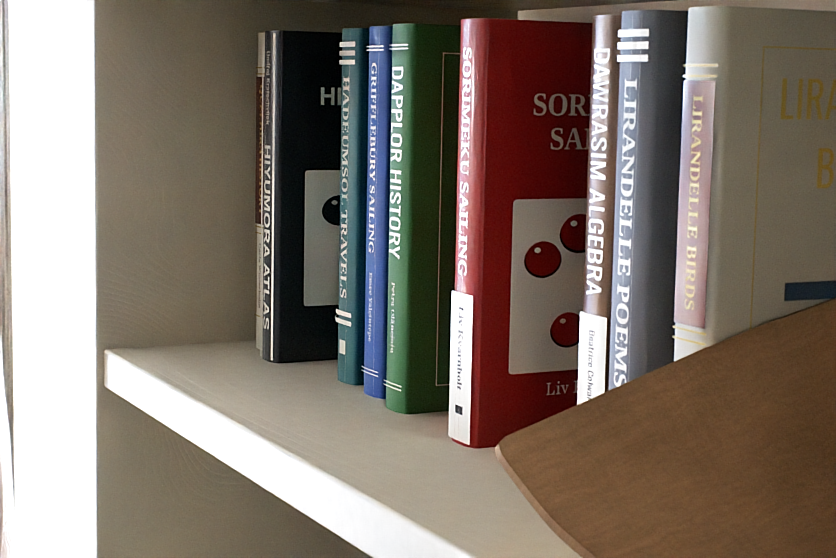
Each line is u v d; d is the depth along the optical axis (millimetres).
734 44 511
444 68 706
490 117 637
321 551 956
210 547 922
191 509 914
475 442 653
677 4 867
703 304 522
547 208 654
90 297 882
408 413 718
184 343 900
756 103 518
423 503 565
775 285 530
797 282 535
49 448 2463
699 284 523
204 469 914
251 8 895
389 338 725
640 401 502
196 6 880
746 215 521
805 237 534
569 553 508
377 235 746
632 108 550
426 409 722
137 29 866
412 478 601
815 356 533
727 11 509
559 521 462
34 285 2420
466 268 649
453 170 714
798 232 532
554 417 489
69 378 2467
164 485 904
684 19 544
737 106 514
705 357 515
